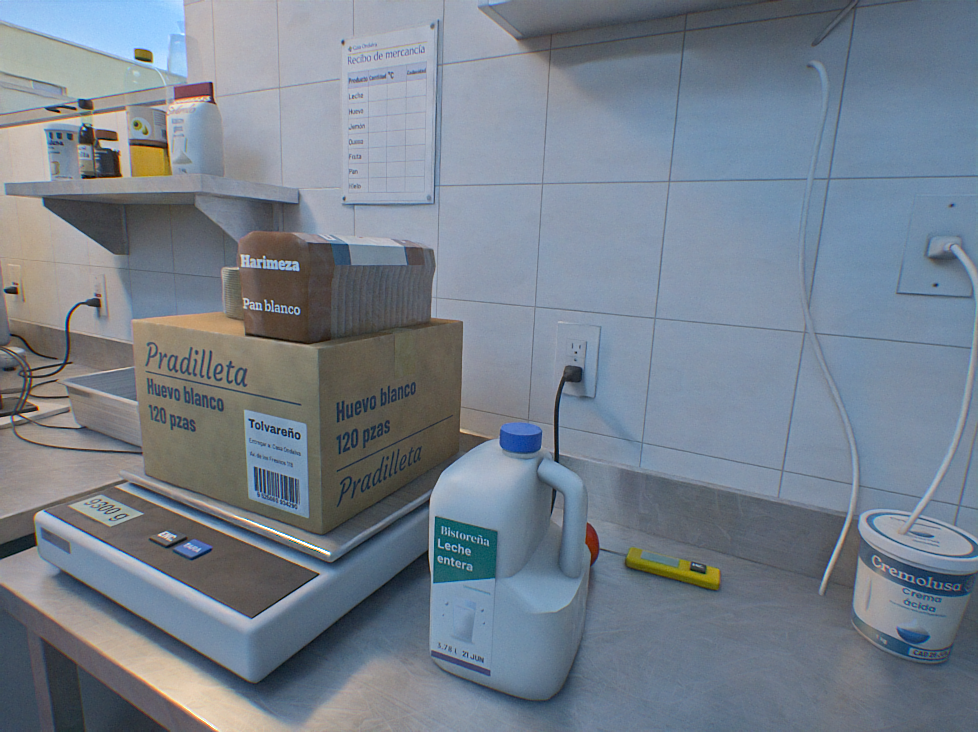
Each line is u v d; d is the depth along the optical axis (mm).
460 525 522
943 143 646
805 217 702
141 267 1455
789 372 761
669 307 824
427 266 789
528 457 552
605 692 551
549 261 904
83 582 659
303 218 1150
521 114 888
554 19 787
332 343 618
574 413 925
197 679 544
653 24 775
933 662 607
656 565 755
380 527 666
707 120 761
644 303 841
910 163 663
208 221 1297
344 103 1048
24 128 1633
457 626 544
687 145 778
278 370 618
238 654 521
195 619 548
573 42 831
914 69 648
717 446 822
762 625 663
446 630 550
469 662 545
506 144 909
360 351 649
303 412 610
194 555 609
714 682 570
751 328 775
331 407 615
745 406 795
